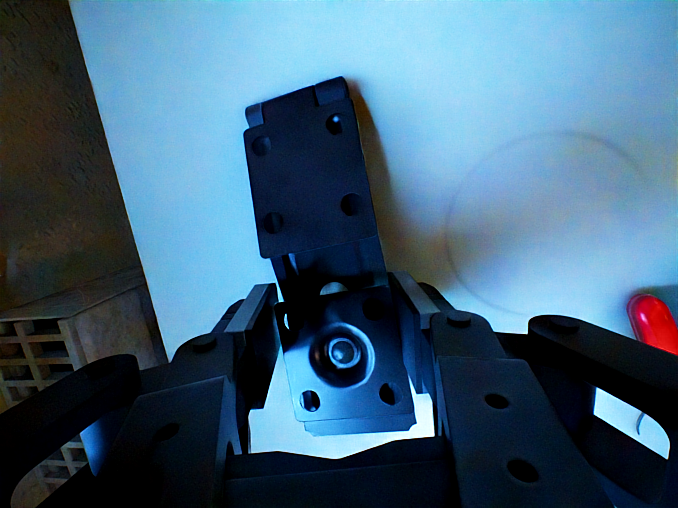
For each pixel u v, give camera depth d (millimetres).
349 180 95
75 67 287
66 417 50
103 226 298
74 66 286
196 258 131
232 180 121
